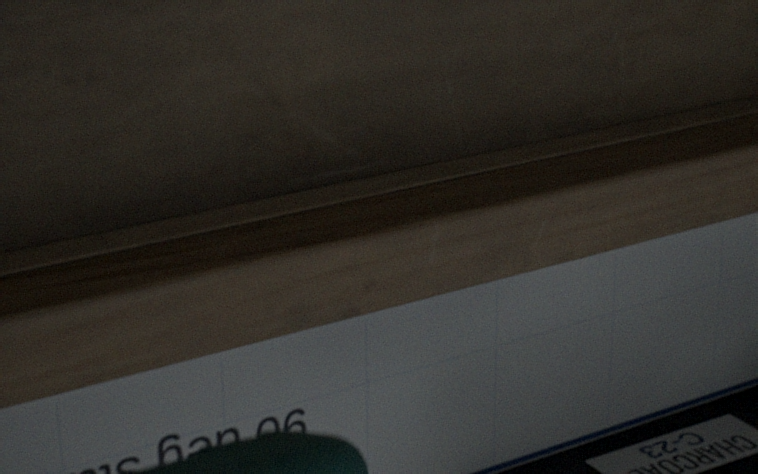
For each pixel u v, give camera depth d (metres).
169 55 0.323
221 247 0.317
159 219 0.333
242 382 0.343
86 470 0.328
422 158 0.367
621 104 0.397
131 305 0.297
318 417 0.358
